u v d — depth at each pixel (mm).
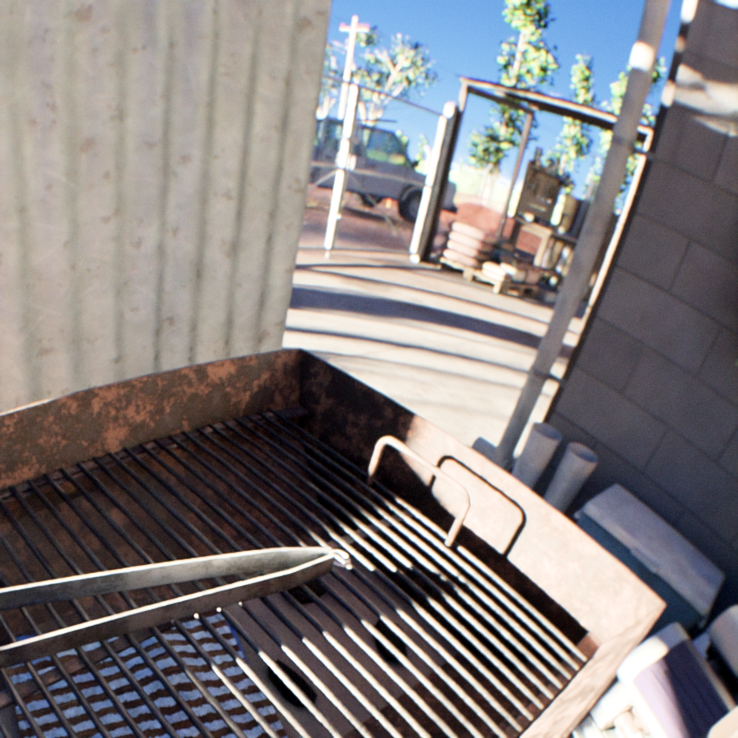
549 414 1801
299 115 625
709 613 1277
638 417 1363
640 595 417
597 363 1399
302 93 592
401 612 468
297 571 461
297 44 518
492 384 2711
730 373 1014
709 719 775
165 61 481
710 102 569
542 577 512
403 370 2646
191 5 423
